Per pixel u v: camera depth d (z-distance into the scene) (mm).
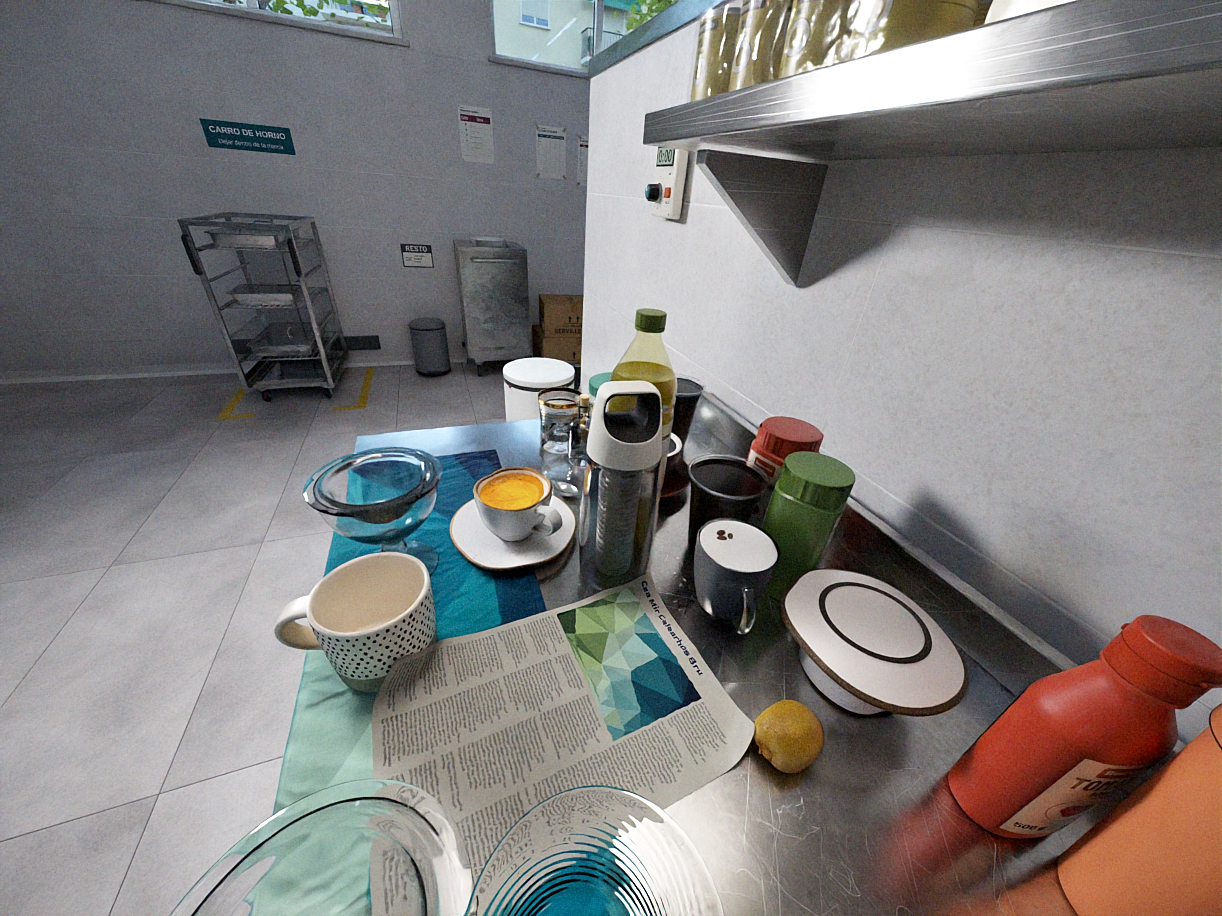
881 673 364
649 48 1030
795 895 298
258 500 1937
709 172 567
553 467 732
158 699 1201
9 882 884
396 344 3374
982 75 246
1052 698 289
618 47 1156
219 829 978
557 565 543
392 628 354
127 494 1906
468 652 432
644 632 468
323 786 329
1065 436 425
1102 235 384
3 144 2244
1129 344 377
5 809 980
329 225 2871
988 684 446
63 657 1280
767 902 294
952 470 525
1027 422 451
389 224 2981
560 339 3336
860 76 312
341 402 2810
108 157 2390
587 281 1642
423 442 769
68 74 2207
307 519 1856
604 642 454
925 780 366
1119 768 274
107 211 2489
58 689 1204
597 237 1491
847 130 376
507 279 2993
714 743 378
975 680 449
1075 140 335
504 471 578
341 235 2919
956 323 500
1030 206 426
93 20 2153
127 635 1352
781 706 370
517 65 2787
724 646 461
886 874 311
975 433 497
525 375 1810
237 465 2147
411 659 385
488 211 3148
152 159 2451
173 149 2460
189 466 2111
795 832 328
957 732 402
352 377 3161
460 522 572
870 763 374
